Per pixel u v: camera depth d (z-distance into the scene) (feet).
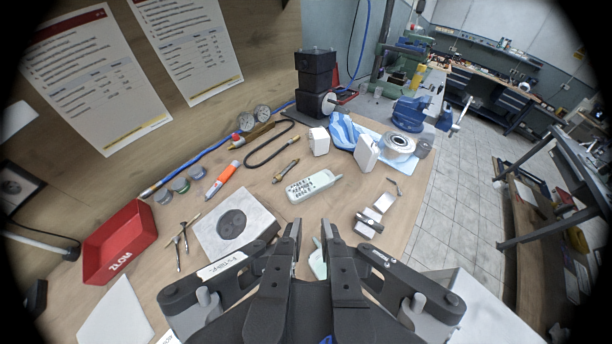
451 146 5.929
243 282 0.246
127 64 0.697
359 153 1.294
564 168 1.772
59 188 0.606
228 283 0.202
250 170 1.361
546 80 4.314
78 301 0.548
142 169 1.133
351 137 1.456
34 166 0.434
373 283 0.245
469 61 7.098
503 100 5.867
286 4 1.242
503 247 2.865
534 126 6.008
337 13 1.974
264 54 1.500
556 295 1.433
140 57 0.738
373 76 2.899
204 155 1.528
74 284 0.611
